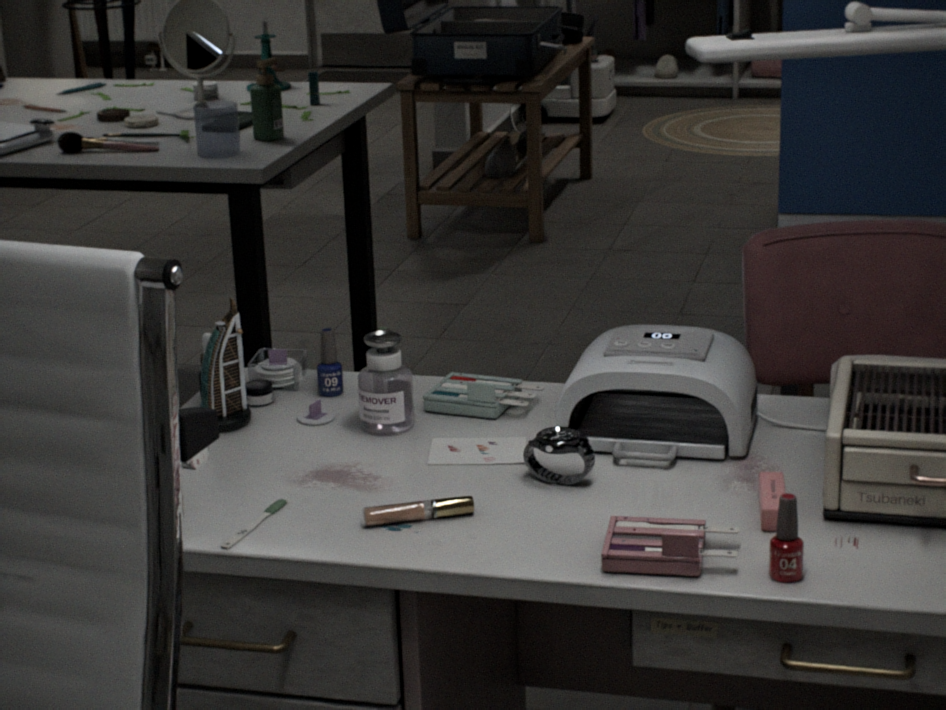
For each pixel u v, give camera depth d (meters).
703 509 1.775
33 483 1.427
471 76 5.533
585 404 2.023
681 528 1.687
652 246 5.452
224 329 2.002
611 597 1.630
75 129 3.673
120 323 1.361
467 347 4.607
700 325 4.713
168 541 1.396
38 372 1.399
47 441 1.412
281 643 1.726
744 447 1.886
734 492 1.812
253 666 1.776
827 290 2.553
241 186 3.363
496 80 5.388
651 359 1.910
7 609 1.456
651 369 1.883
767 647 1.627
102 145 3.448
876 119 2.708
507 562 1.676
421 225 5.651
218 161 3.343
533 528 1.746
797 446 1.922
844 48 1.727
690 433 1.937
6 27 6.829
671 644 1.650
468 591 1.666
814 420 1.992
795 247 2.538
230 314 2.015
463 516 1.779
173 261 1.346
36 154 3.456
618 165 6.490
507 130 7.052
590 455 1.828
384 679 1.742
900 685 1.606
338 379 2.112
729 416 1.874
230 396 2.027
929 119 2.692
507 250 5.465
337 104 3.831
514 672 2.184
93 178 3.369
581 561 1.673
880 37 1.730
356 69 8.585
